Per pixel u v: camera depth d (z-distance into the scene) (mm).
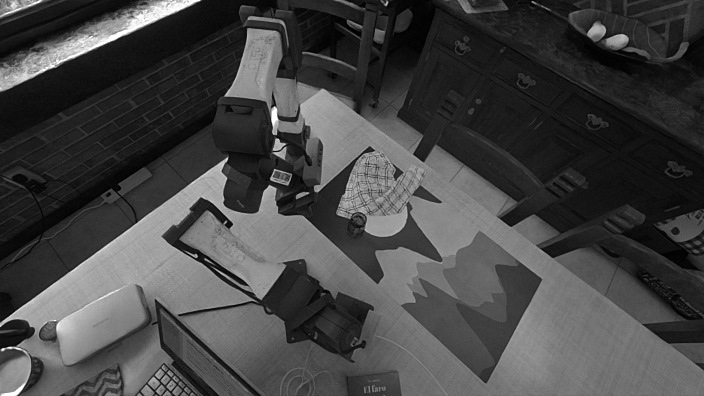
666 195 1169
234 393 503
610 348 703
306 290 445
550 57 1133
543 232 1667
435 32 1384
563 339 704
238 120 388
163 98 1501
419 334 687
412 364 658
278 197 535
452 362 665
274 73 465
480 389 645
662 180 1142
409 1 1408
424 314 706
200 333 656
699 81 1131
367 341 487
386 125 1943
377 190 792
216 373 504
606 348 702
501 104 1408
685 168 1064
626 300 1522
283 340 661
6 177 1089
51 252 1428
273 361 641
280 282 439
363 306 568
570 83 1136
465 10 1233
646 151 1114
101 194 1577
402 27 1650
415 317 702
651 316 1494
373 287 728
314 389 623
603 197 1363
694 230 1290
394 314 703
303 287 443
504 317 717
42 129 1186
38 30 1040
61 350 595
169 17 1165
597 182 1331
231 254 449
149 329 652
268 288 435
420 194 857
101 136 1385
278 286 436
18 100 977
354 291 721
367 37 1137
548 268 781
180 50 1286
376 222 807
